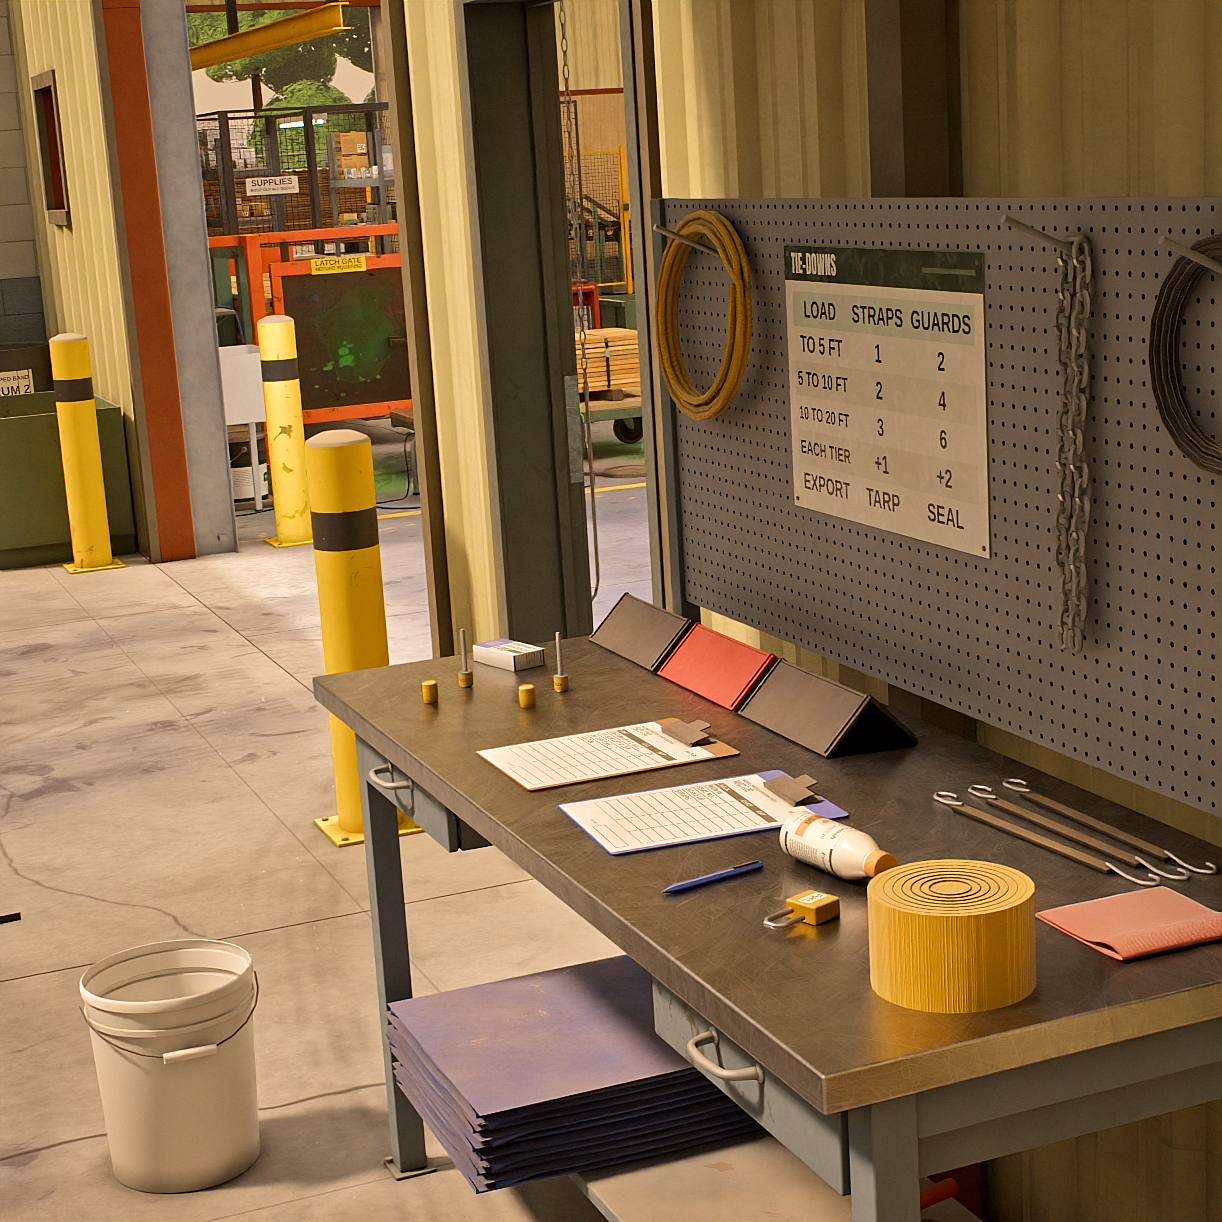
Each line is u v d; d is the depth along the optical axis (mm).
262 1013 4544
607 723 3220
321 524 5526
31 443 9863
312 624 8359
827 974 2207
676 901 2447
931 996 2094
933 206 2860
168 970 3966
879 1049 2020
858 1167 2063
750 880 2501
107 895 5351
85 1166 3890
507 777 2973
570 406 5189
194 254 9760
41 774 6479
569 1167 3290
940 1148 2127
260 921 5099
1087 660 2670
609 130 29259
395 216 18326
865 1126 2037
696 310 3600
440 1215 3630
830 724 3009
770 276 3330
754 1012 2123
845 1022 2086
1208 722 2460
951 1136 2130
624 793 2867
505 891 5202
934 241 2870
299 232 12925
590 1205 3632
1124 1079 2137
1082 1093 2120
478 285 5084
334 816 5850
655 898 2461
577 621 5295
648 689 3406
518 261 5076
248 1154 3834
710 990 2190
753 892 2461
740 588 3588
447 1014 3599
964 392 2847
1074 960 2204
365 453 5517
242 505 11258
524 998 3647
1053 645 2736
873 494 3115
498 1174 3260
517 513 5185
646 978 3701
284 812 5948
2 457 9825
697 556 3734
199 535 9992
